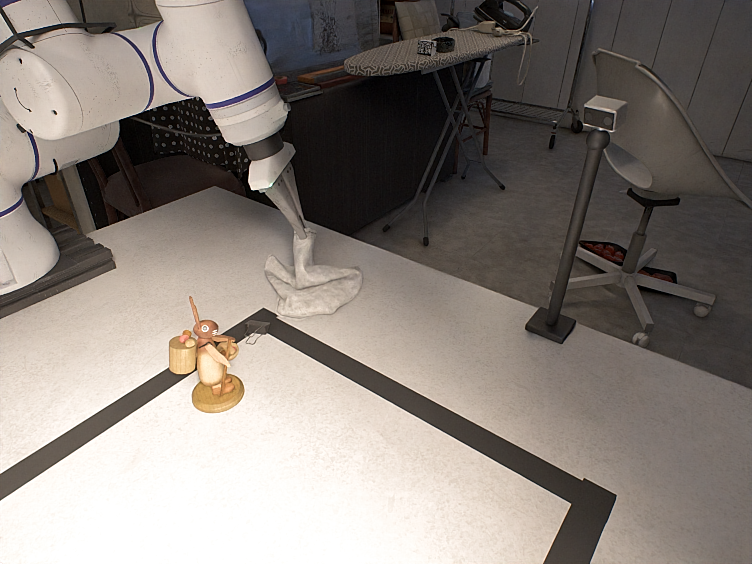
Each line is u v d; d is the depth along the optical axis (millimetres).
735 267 2327
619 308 2048
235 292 870
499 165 3385
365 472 575
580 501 548
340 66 2230
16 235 782
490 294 875
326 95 2012
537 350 755
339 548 502
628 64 1538
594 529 522
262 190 721
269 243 1015
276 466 580
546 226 2647
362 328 793
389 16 3374
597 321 1974
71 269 847
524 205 2861
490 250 2428
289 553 498
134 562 488
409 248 2434
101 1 1428
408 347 756
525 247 2457
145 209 1695
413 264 955
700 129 3578
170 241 1017
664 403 669
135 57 633
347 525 522
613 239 2537
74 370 706
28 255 792
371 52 1990
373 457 592
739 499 553
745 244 2512
